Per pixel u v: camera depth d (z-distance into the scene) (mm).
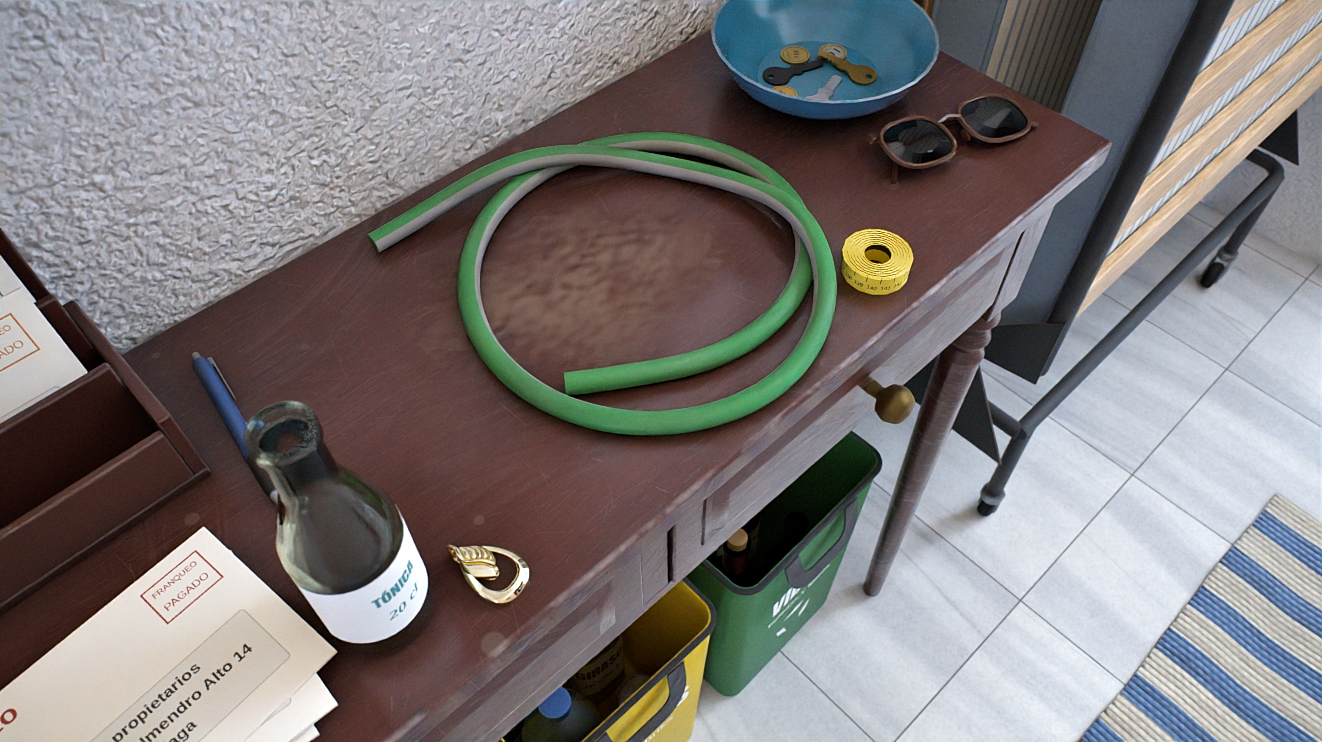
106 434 528
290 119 613
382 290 640
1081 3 1021
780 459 656
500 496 544
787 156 725
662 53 829
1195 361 1625
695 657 989
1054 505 1454
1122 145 889
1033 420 1240
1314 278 1743
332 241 668
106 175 550
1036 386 1591
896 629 1333
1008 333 1092
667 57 801
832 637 1326
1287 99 1247
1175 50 783
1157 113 817
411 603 467
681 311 630
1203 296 1715
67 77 505
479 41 682
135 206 574
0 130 497
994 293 819
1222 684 1280
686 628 1055
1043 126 748
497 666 497
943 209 690
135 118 543
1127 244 1084
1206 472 1491
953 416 1002
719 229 677
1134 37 822
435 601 506
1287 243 1786
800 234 643
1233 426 1544
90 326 542
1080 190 948
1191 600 1349
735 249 665
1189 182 1148
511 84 727
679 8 810
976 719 1258
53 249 554
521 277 648
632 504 542
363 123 654
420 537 528
